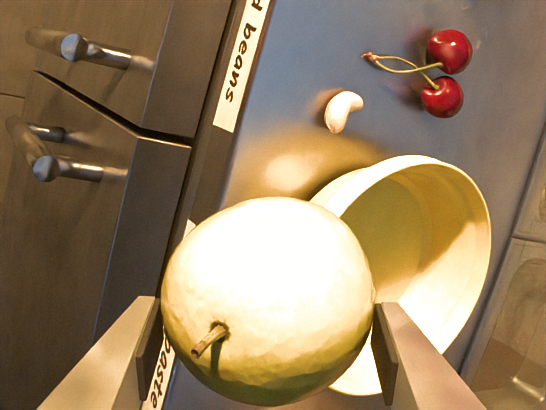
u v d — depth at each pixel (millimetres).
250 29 307
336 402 406
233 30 443
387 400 164
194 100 454
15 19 1007
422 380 147
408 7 337
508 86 401
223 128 316
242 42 312
